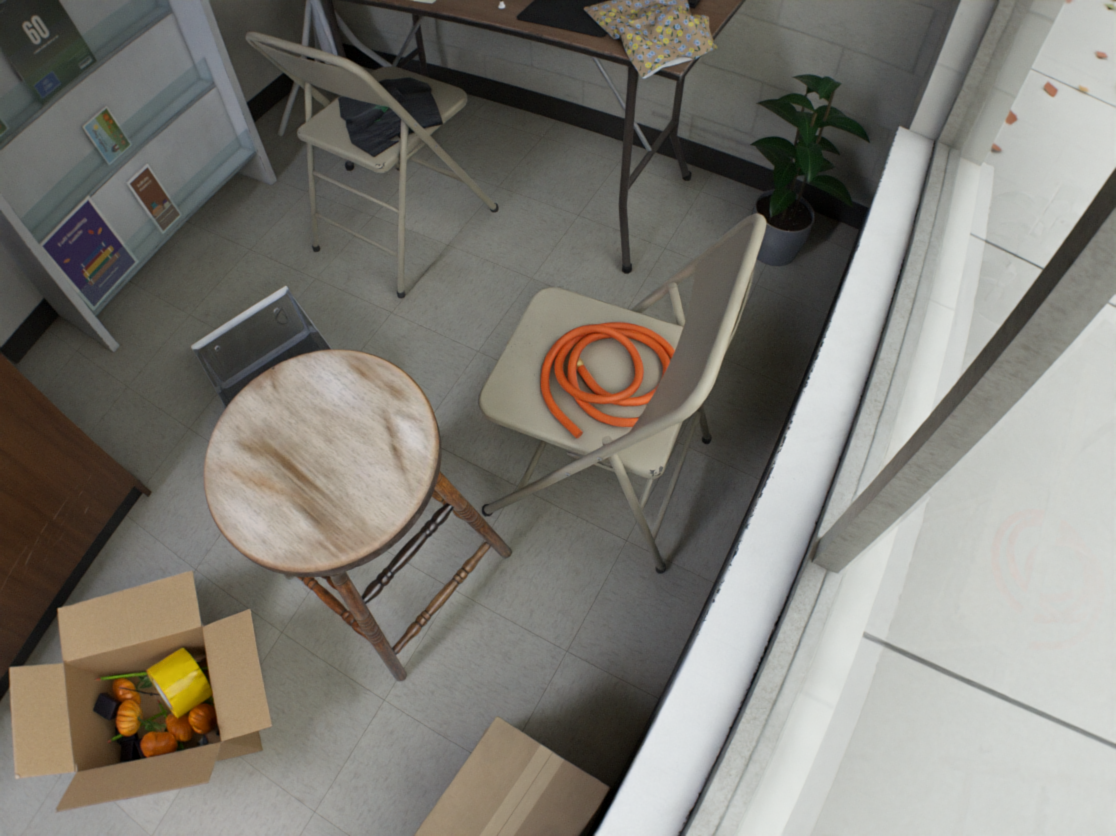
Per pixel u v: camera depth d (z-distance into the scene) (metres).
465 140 2.420
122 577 1.624
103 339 1.928
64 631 1.331
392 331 1.995
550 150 2.380
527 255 2.130
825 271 2.088
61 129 1.623
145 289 2.115
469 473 1.767
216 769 1.394
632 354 1.377
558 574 1.632
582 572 1.634
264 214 2.264
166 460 1.796
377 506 1.068
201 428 1.845
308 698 1.486
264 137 2.487
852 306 1.240
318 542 1.039
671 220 2.198
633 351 1.377
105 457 1.517
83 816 1.312
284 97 2.619
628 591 1.608
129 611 1.361
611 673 1.514
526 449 1.798
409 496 1.076
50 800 1.324
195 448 1.814
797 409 1.132
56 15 1.481
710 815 0.805
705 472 1.757
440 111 1.816
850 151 1.970
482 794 1.110
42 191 1.656
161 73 1.850
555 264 2.109
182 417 1.864
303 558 1.026
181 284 2.118
